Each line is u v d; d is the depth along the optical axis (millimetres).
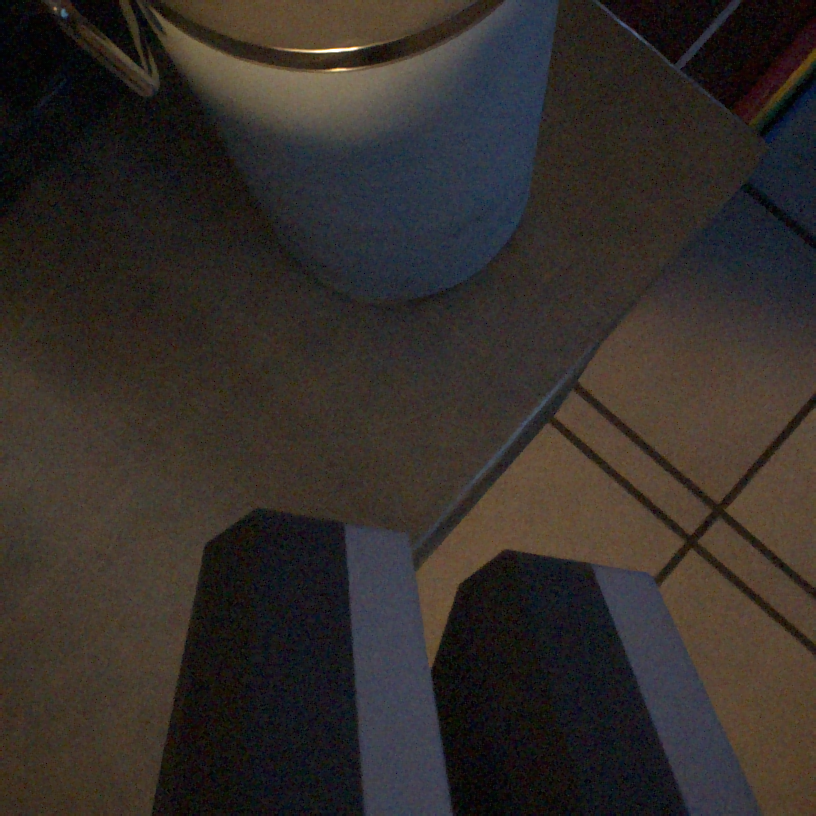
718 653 1273
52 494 403
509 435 400
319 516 400
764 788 1259
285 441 402
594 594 60
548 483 1296
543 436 1301
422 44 203
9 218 413
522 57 241
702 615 1278
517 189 340
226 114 247
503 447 400
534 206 407
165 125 414
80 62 382
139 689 396
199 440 403
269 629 52
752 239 1313
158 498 402
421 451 401
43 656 398
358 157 250
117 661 397
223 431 403
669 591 1281
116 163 413
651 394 1301
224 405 404
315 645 51
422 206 291
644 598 61
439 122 241
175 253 410
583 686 53
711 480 1290
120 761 394
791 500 1286
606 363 1306
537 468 1298
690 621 1277
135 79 203
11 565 402
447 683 61
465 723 56
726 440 1294
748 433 1294
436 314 405
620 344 1308
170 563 400
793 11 948
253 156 270
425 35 200
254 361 405
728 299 1308
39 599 400
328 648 51
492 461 400
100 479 403
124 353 407
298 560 57
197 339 407
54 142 402
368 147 244
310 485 401
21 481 404
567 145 409
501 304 404
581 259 405
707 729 52
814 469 1288
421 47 204
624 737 50
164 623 398
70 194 413
